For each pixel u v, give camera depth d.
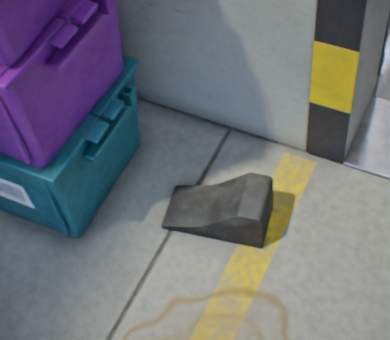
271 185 1.246
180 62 1.378
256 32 1.219
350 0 1.069
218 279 1.241
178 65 1.388
